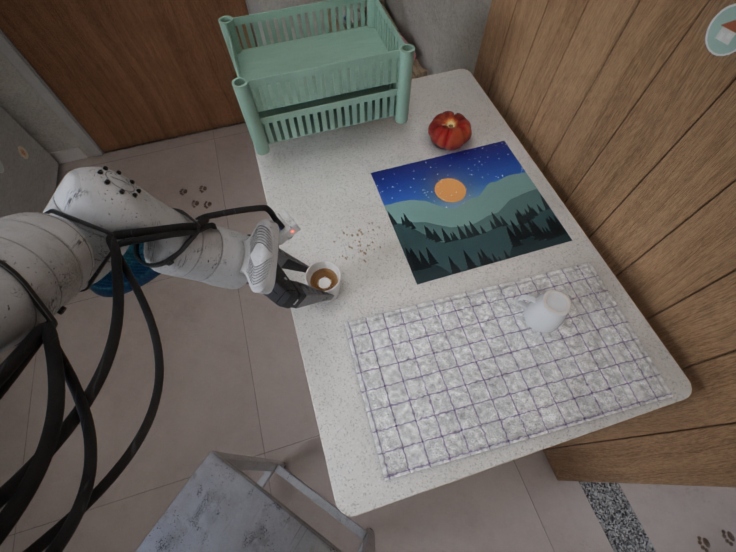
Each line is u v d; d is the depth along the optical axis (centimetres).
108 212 31.3
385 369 61.5
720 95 48.3
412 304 67.4
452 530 114.5
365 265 71.4
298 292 52.1
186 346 143.8
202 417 131.5
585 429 57.0
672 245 59.9
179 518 64.9
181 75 172.1
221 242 42.9
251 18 72.7
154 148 194.8
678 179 56.2
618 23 58.7
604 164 68.5
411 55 66.1
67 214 30.3
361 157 84.6
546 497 118.0
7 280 21.3
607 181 68.9
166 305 152.2
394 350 63.0
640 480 81.8
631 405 58.1
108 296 153.7
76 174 30.9
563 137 76.6
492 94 96.6
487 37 92.2
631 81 59.2
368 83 69.6
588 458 98.9
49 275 23.8
